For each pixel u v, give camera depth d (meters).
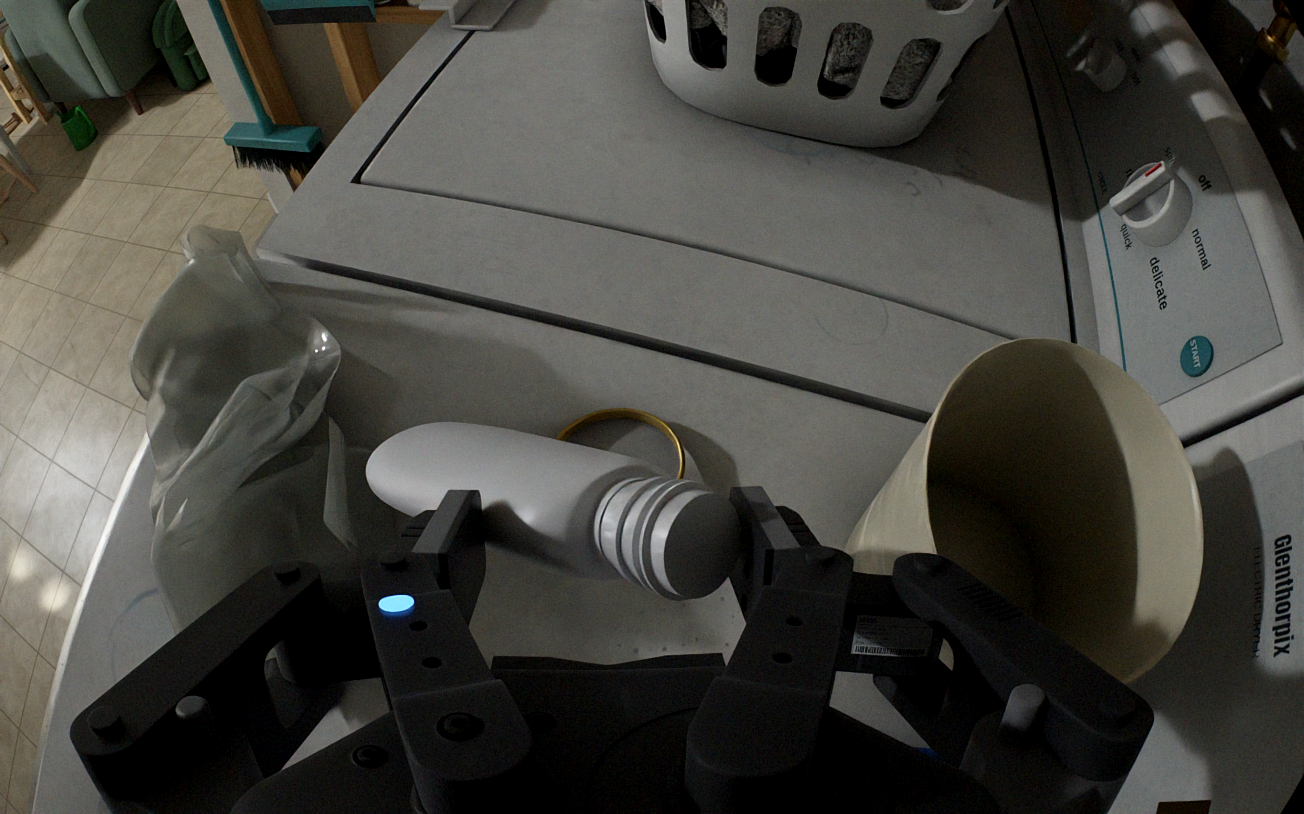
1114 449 0.225
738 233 0.381
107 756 0.052
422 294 0.365
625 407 0.332
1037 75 0.487
